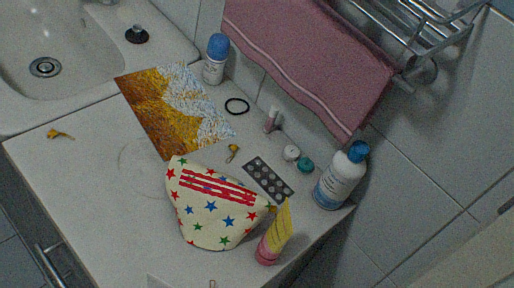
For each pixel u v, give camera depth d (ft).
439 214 2.226
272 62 2.347
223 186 2.174
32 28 3.485
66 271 3.000
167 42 3.109
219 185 2.175
